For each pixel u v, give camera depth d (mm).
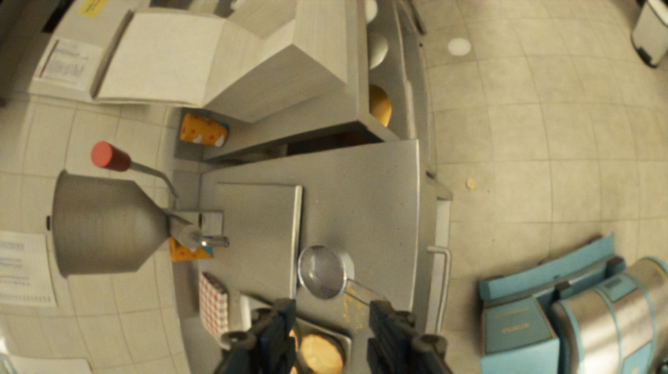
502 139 878
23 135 169
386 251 281
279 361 94
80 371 206
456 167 1014
